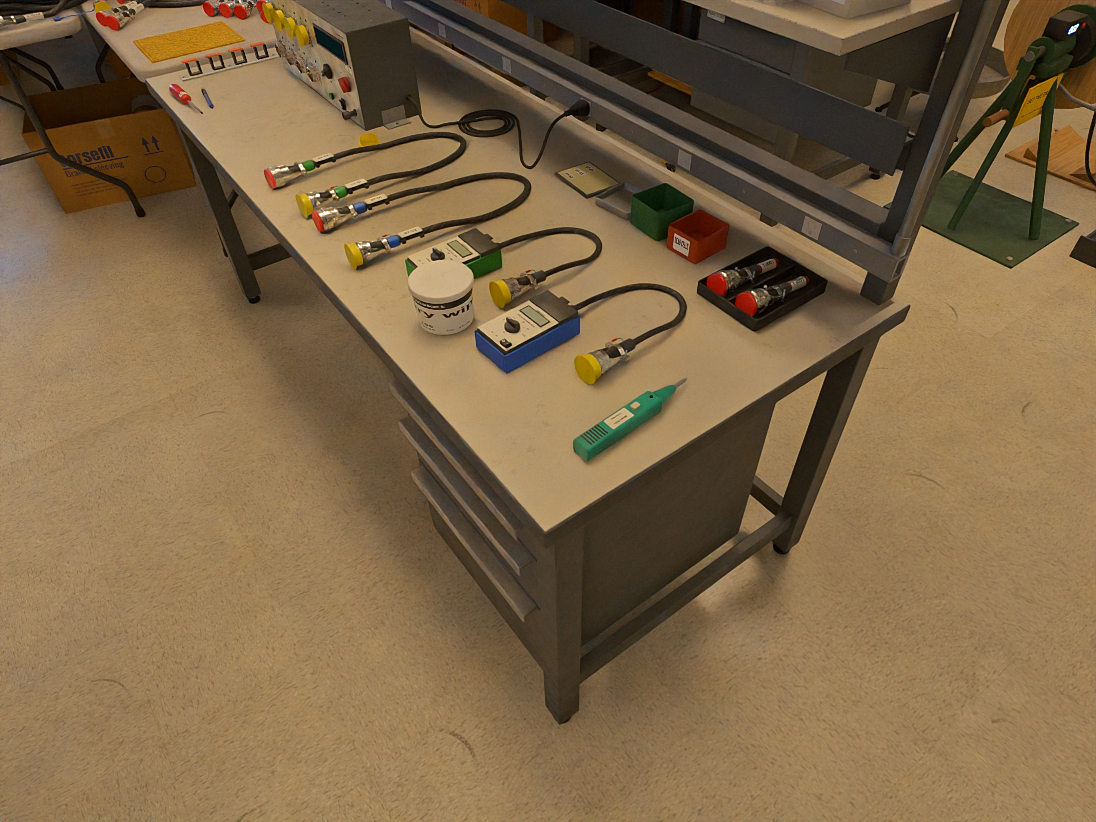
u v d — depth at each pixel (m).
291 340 2.324
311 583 1.704
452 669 1.551
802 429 2.015
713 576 1.520
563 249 1.345
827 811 1.347
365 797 1.378
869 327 1.172
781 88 1.149
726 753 1.421
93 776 1.413
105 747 1.451
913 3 0.889
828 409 1.381
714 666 1.545
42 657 1.587
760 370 1.106
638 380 1.096
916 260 2.568
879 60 0.878
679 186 1.498
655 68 1.353
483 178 1.529
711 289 1.222
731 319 1.193
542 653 1.296
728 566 1.543
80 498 1.893
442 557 1.747
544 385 1.091
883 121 1.036
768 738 1.440
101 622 1.643
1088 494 1.842
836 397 1.350
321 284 1.304
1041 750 1.414
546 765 1.412
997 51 3.227
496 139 1.663
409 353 1.148
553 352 1.144
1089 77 2.385
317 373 2.213
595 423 1.035
